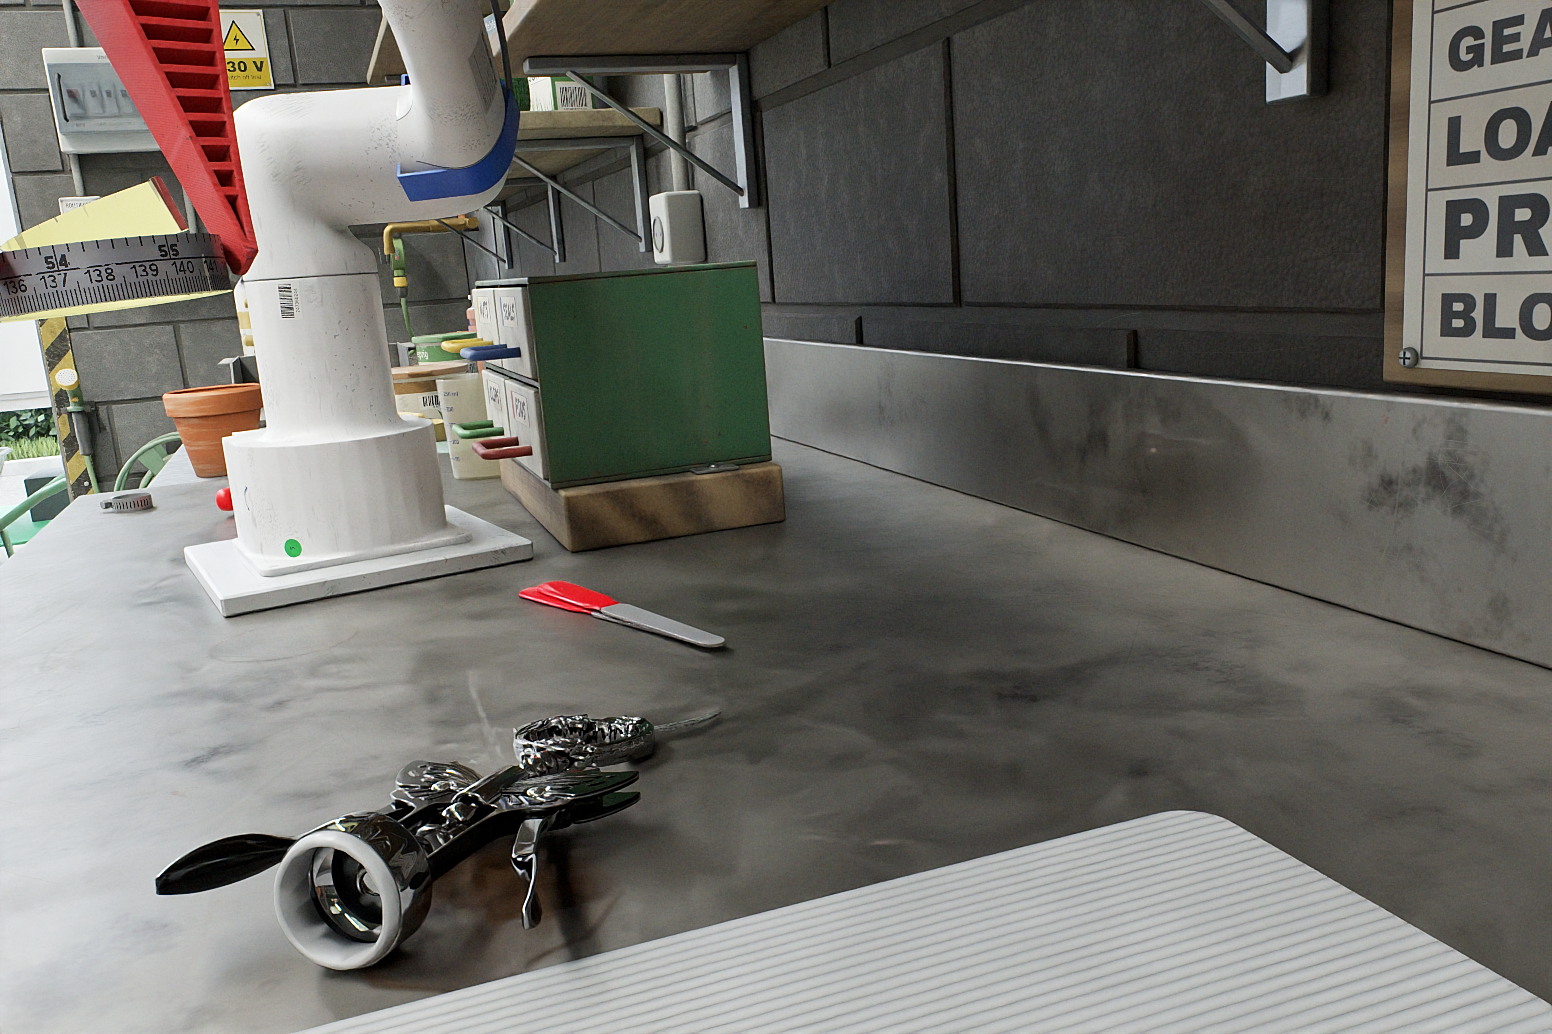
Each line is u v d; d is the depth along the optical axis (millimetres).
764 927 334
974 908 336
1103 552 719
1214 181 657
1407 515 540
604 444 836
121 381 3437
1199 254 676
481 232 3257
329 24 3466
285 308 772
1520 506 489
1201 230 672
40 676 636
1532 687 472
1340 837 369
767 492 859
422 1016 306
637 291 827
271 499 779
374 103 761
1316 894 330
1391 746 429
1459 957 299
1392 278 543
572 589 698
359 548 785
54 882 405
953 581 681
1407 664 505
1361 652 523
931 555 742
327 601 744
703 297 842
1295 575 608
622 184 1826
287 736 521
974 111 873
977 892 344
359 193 768
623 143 1673
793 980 309
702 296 842
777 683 539
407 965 339
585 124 1550
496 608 698
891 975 308
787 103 1193
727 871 376
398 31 668
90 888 399
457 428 994
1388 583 555
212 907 380
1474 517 509
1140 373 701
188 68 361
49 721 565
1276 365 634
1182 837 366
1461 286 511
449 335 1997
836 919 336
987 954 314
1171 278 700
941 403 930
